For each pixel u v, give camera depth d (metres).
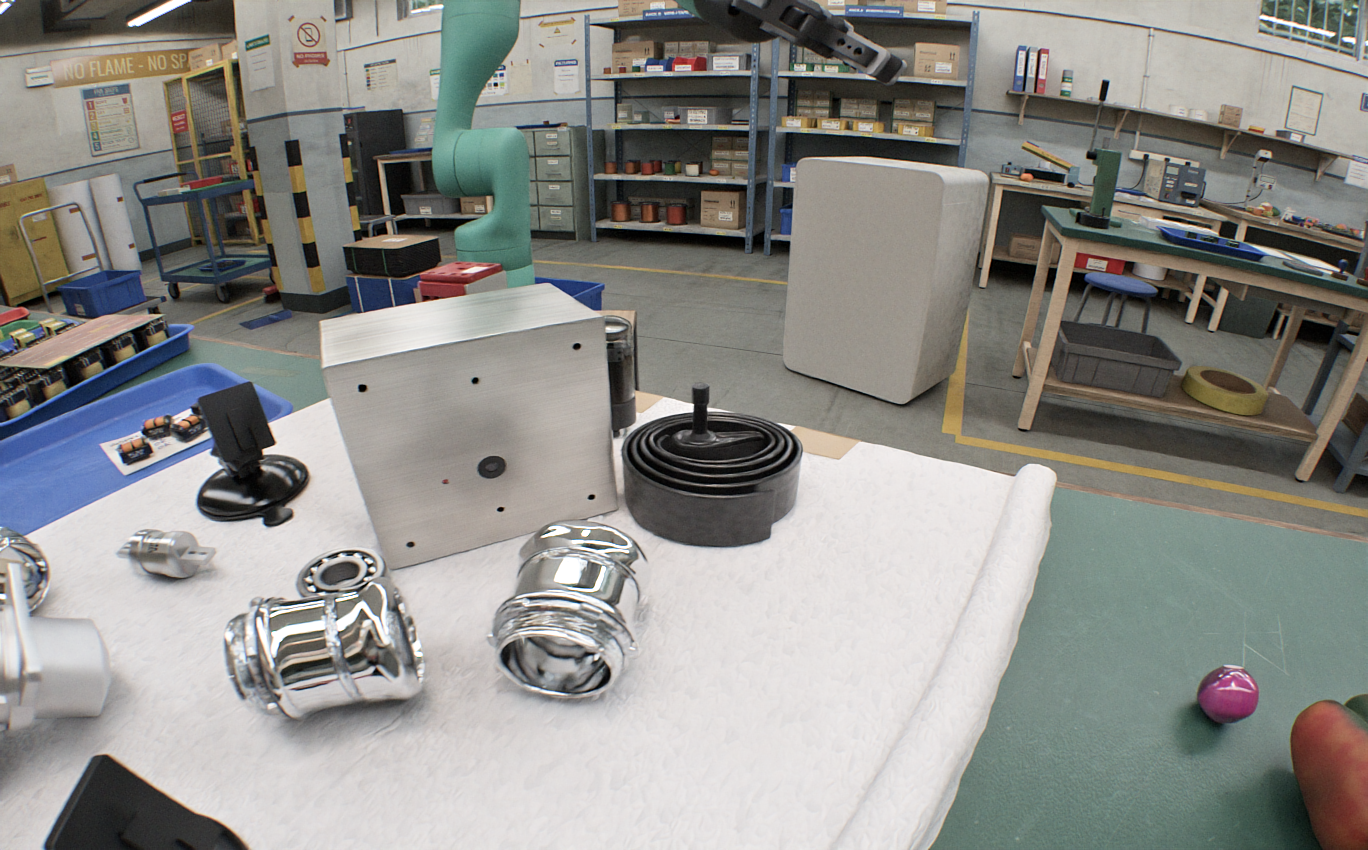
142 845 0.110
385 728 0.234
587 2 4.123
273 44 2.425
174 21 4.565
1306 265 1.614
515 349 0.298
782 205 4.506
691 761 0.228
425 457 0.302
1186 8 2.876
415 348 0.274
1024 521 0.348
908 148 4.041
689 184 4.712
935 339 2.123
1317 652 0.288
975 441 1.995
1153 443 1.995
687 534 0.345
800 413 2.157
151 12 3.834
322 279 3.140
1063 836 0.216
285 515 0.357
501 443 0.319
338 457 0.429
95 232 4.383
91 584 0.289
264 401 0.532
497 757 0.226
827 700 0.255
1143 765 0.242
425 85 4.948
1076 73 3.379
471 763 0.222
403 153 4.820
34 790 0.170
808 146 4.267
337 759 0.217
